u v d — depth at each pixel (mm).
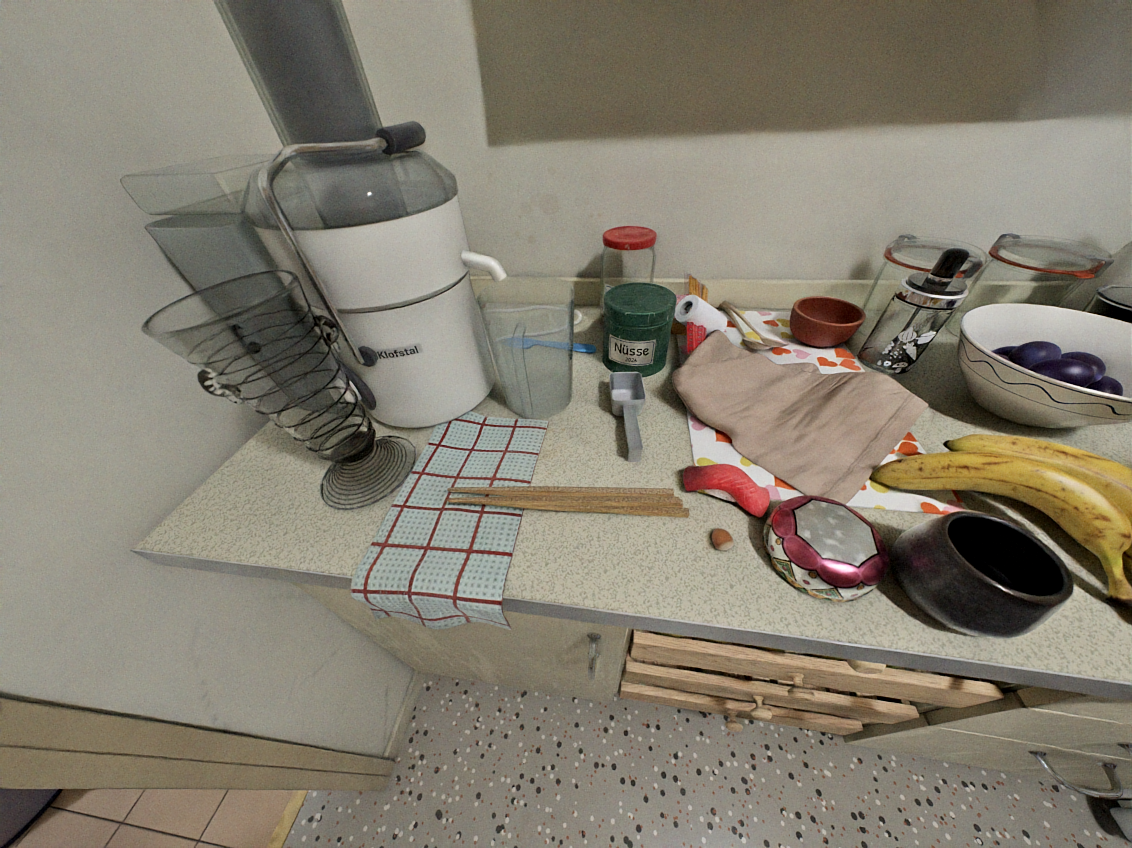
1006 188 518
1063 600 235
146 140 371
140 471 383
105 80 341
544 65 494
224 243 447
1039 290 585
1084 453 312
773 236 598
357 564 344
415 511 380
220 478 430
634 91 500
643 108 511
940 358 534
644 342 492
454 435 460
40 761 322
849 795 814
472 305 434
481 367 471
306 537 368
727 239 610
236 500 405
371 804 836
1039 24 417
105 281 349
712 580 319
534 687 869
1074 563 317
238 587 492
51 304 317
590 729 912
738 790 826
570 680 756
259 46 266
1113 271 495
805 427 423
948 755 737
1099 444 408
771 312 650
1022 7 411
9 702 303
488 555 342
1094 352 440
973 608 254
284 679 573
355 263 315
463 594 316
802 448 415
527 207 618
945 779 826
